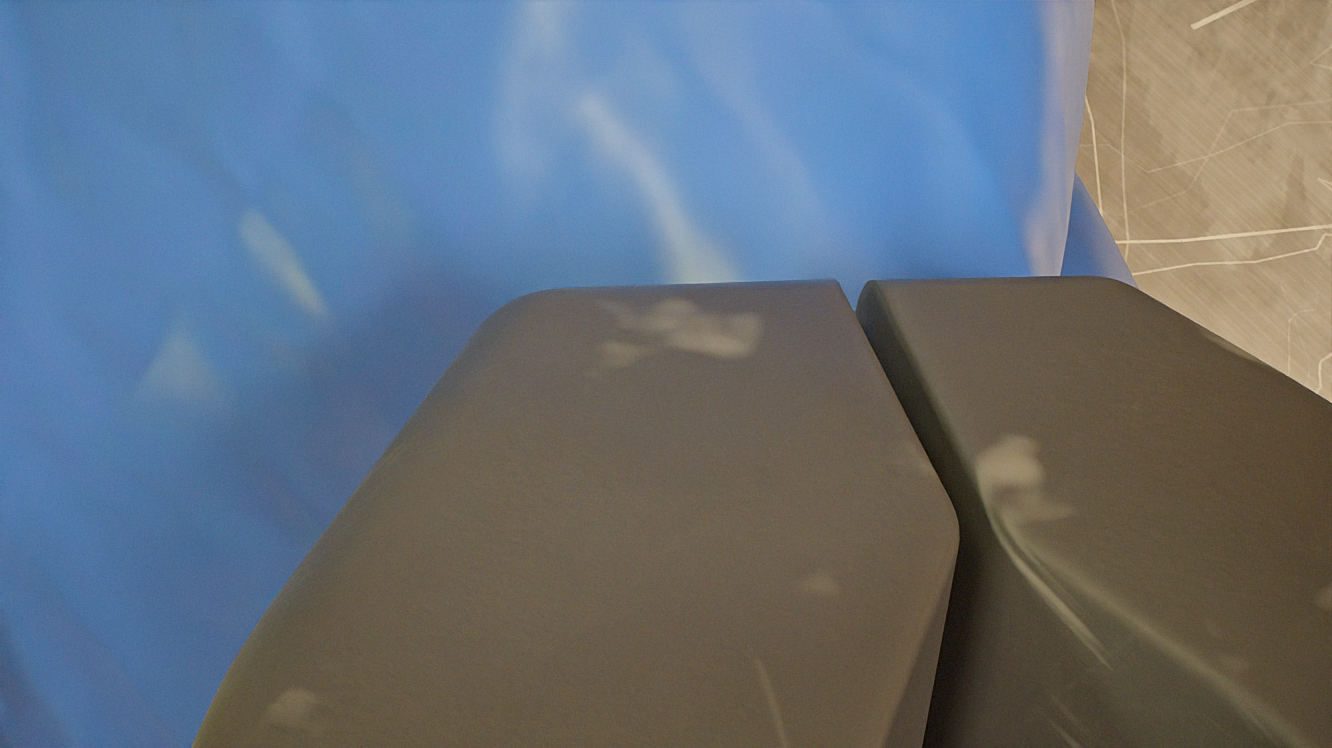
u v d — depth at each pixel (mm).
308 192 189
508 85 177
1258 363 145
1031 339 146
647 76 173
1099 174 326
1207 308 324
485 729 115
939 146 174
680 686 118
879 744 115
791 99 172
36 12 203
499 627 121
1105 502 132
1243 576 127
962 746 138
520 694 117
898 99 173
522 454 134
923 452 135
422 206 182
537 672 118
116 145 200
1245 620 124
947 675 139
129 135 199
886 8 174
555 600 123
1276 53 331
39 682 220
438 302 183
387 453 136
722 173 171
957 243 173
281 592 126
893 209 172
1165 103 328
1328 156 329
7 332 212
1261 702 118
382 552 126
